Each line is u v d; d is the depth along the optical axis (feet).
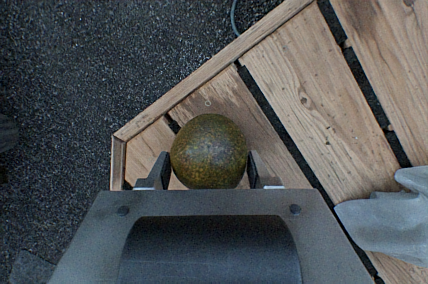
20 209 3.906
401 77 0.676
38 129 3.481
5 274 4.344
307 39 0.649
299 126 0.725
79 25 3.024
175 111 0.714
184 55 3.113
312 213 0.357
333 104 0.703
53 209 3.889
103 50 3.120
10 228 4.011
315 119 0.718
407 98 0.694
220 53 0.662
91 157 3.595
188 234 0.266
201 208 0.365
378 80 0.679
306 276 0.275
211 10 2.964
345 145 0.743
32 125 3.454
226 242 0.257
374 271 0.898
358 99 0.698
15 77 3.252
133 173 0.781
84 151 3.569
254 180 0.510
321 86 0.687
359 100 0.698
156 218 0.300
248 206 0.368
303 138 0.737
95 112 3.384
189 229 0.273
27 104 3.366
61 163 3.639
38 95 3.318
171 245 0.254
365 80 0.682
